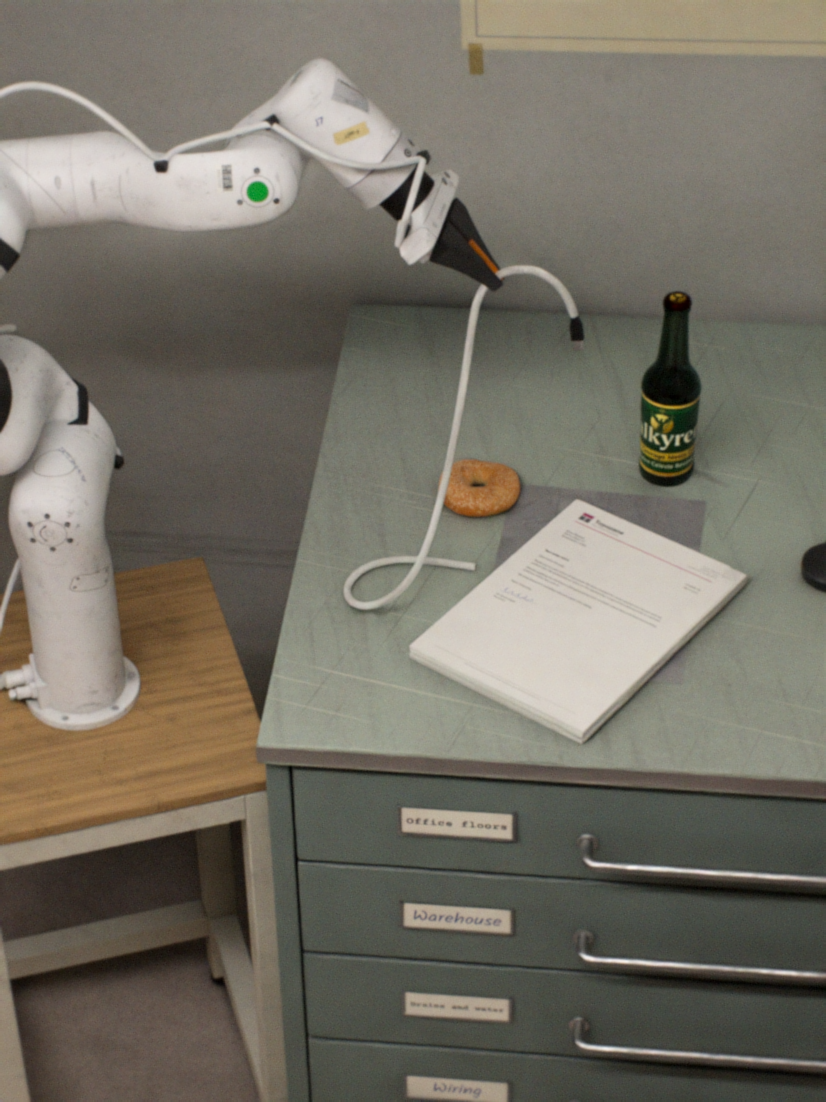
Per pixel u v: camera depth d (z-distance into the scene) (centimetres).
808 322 300.5
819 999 260.6
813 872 248.9
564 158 289.8
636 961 254.8
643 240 295.7
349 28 282.2
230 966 319.8
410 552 266.2
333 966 265.4
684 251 296.0
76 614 262.7
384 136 232.0
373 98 287.5
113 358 314.8
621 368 291.6
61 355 315.4
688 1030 265.9
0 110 293.8
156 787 264.1
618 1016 265.6
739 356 293.1
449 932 260.1
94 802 262.6
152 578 290.6
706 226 293.6
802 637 254.7
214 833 316.9
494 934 259.2
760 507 271.2
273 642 342.3
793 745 242.6
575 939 258.3
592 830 248.4
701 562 261.5
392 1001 268.0
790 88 281.1
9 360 254.1
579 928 257.6
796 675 250.3
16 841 260.2
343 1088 278.1
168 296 307.9
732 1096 271.9
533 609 256.1
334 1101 279.8
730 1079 270.2
